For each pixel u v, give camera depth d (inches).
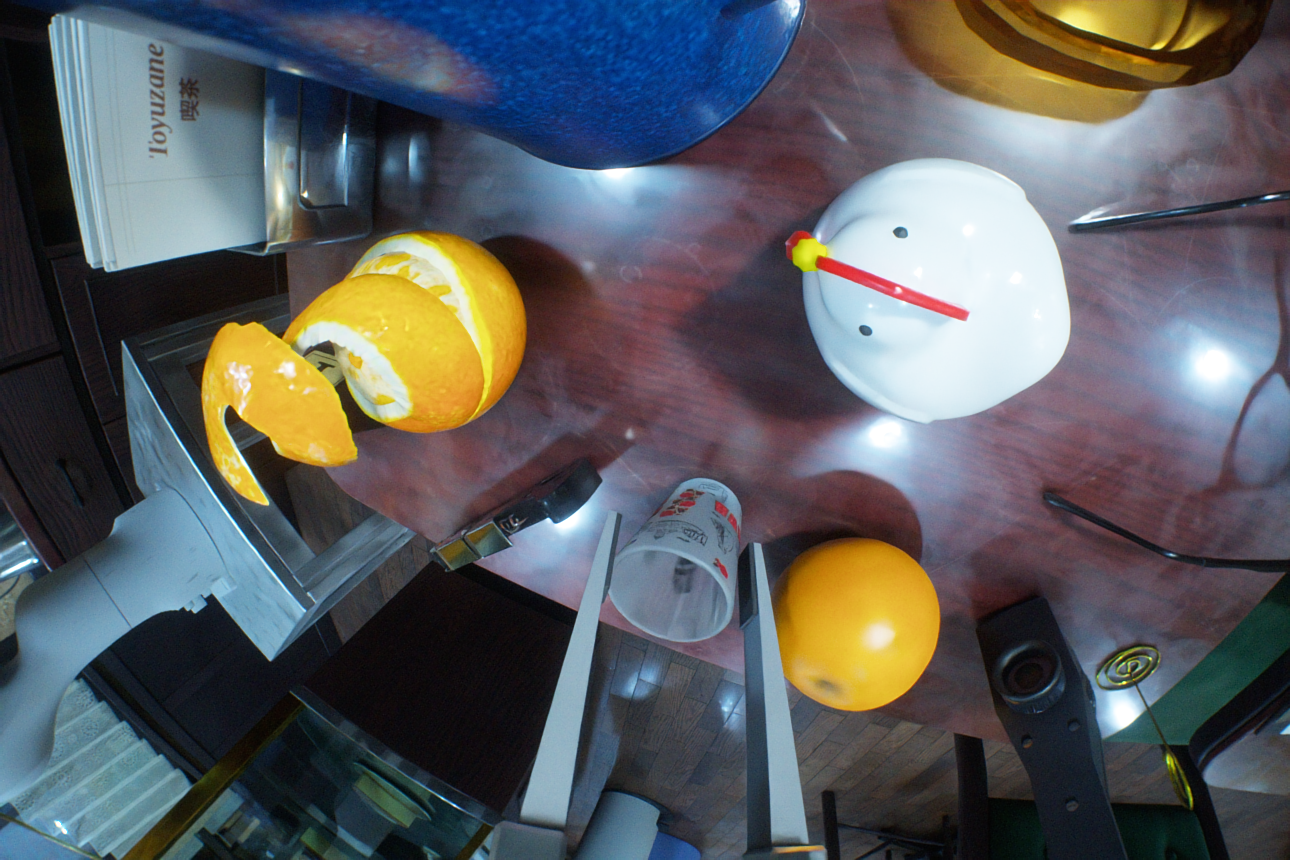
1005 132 4.69
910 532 7.41
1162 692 6.97
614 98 4.06
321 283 9.11
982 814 18.26
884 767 47.87
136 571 13.87
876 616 5.67
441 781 29.39
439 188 7.35
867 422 6.91
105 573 12.69
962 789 20.14
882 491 7.28
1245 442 4.83
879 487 7.27
